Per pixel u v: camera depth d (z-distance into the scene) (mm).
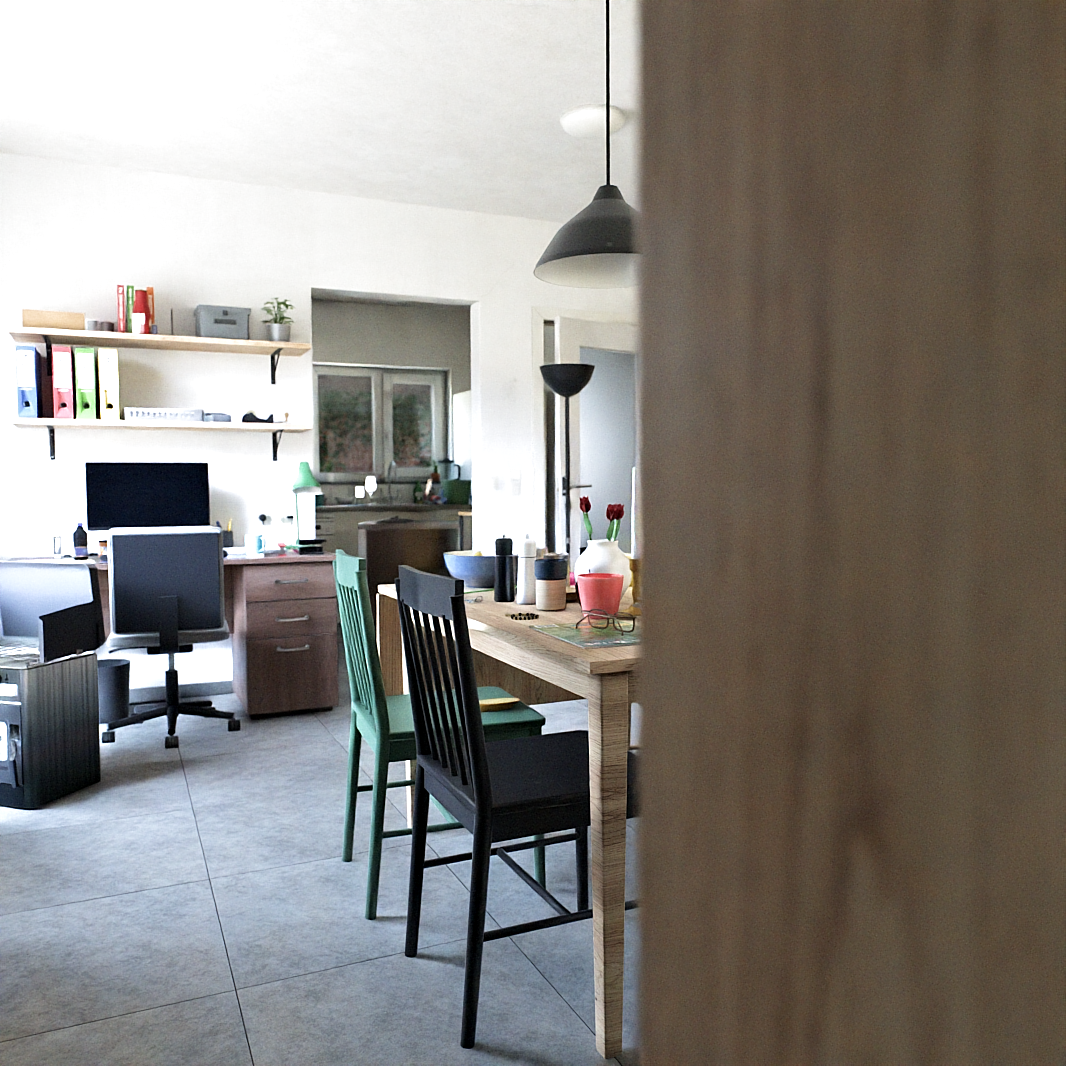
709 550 252
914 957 190
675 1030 274
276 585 4175
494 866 2552
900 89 187
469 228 5167
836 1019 211
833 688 209
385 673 2861
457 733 1824
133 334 4206
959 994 180
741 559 239
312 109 3757
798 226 216
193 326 4590
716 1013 255
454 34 3144
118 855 2647
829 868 212
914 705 188
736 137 236
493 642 2138
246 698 4177
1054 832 160
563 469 5285
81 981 1970
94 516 4282
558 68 3405
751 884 239
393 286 5001
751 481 234
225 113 3791
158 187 4497
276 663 4190
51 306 4328
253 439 4731
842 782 207
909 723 189
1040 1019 164
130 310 4280
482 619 2079
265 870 2536
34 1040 1759
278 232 4740
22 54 3266
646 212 277
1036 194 160
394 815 2955
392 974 1989
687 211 257
